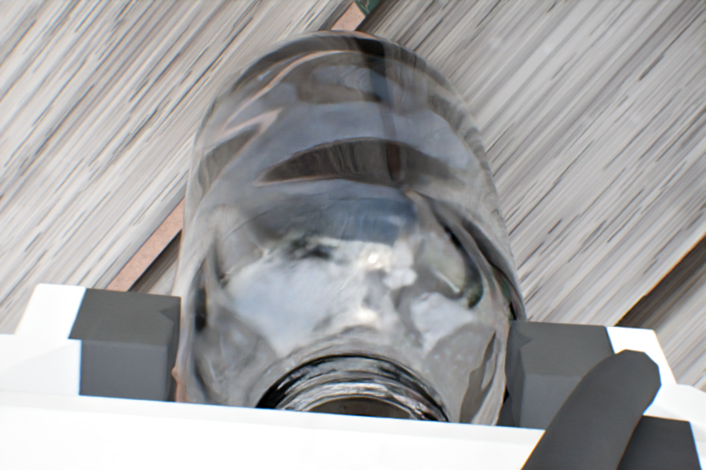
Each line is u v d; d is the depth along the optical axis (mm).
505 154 263
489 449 139
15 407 139
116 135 260
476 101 260
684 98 261
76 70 257
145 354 178
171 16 254
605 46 257
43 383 173
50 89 258
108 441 136
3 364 168
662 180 265
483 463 137
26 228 265
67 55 256
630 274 270
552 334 189
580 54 258
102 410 141
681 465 131
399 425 144
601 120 261
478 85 259
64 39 255
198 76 258
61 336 177
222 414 142
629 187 265
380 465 135
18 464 131
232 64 257
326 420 143
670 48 258
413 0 255
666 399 174
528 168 264
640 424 144
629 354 146
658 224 268
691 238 269
